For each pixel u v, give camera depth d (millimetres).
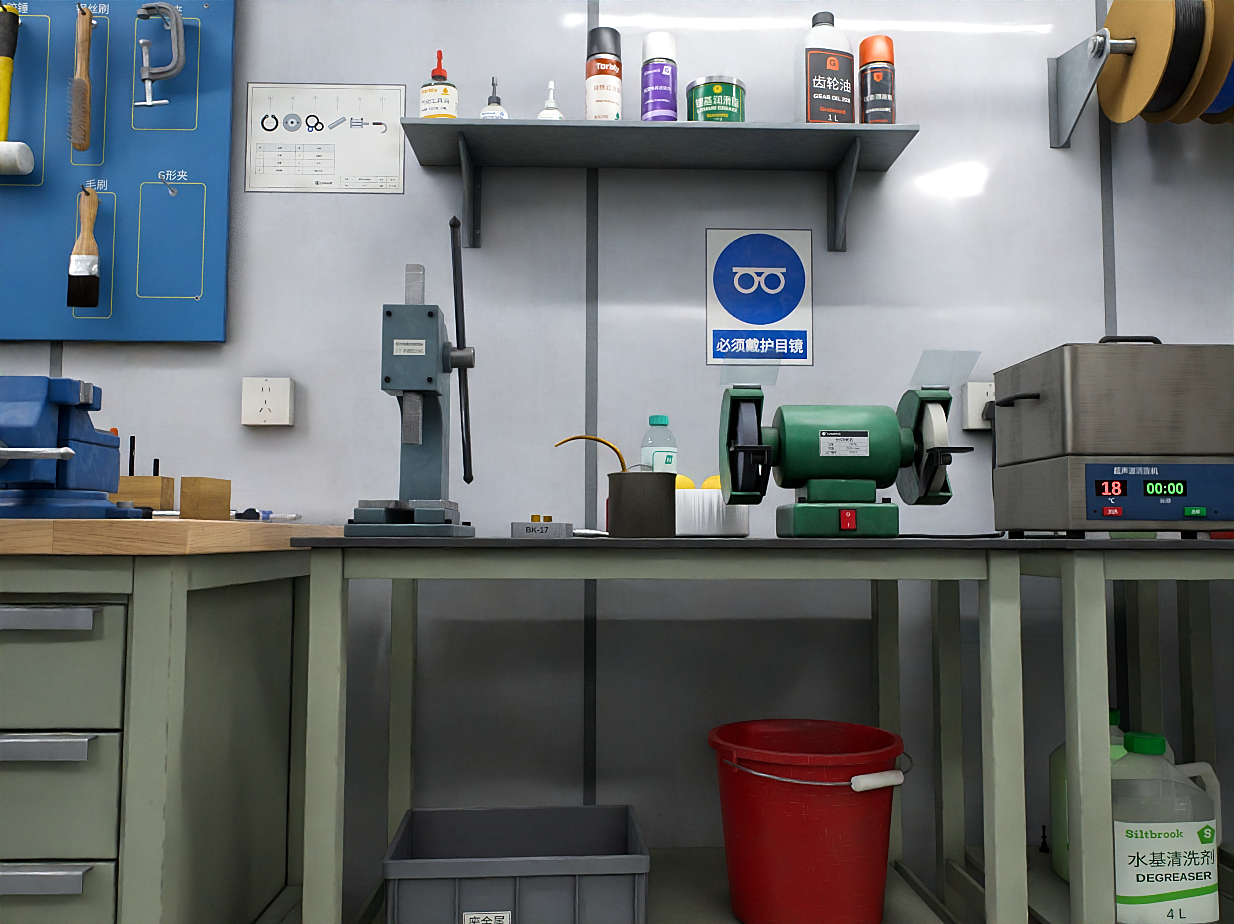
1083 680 1290
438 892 1337
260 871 1622
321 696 1263
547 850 1593
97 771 1166
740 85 1815
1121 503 1394
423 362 1458
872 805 1406
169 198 1894
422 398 1497
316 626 1269
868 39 1858
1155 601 1823
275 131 1940
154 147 1900
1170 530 1397
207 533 1199
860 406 1488
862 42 1870
